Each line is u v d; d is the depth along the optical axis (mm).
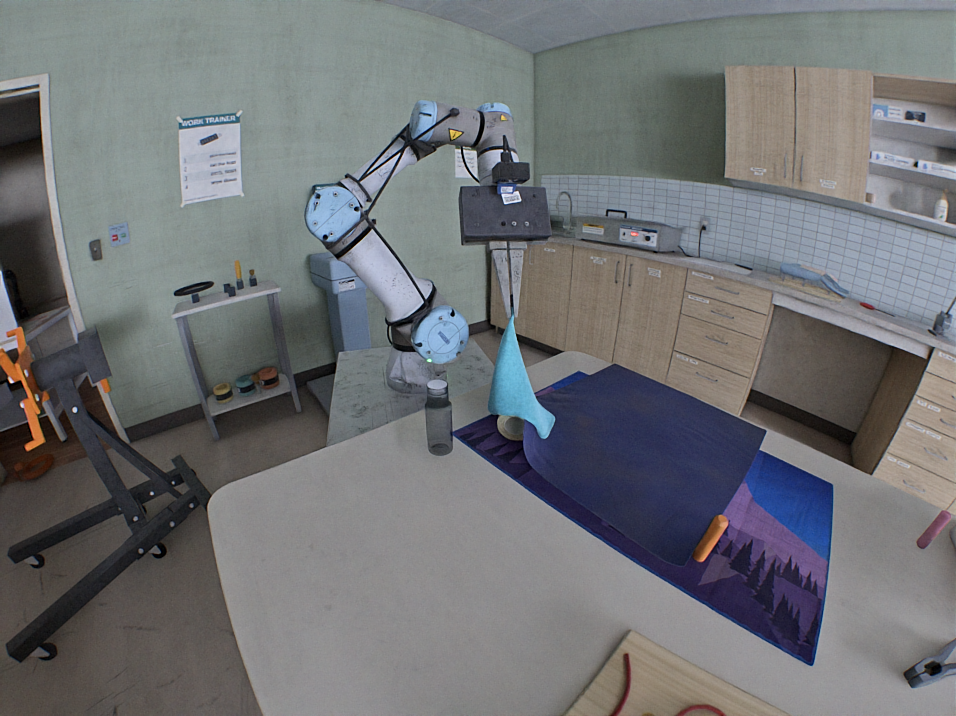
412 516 362
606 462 435
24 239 1771
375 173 509
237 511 340
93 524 854
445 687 193
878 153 837
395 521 355
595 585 275
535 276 2569
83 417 732
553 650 219
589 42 2039
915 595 143
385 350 886
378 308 2480
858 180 931
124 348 1399
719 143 1682
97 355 743
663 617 231
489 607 262
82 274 1120
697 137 1783
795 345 1668
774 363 1814
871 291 1179
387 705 175
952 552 154
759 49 1184
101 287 1219
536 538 334
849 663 127
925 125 565
